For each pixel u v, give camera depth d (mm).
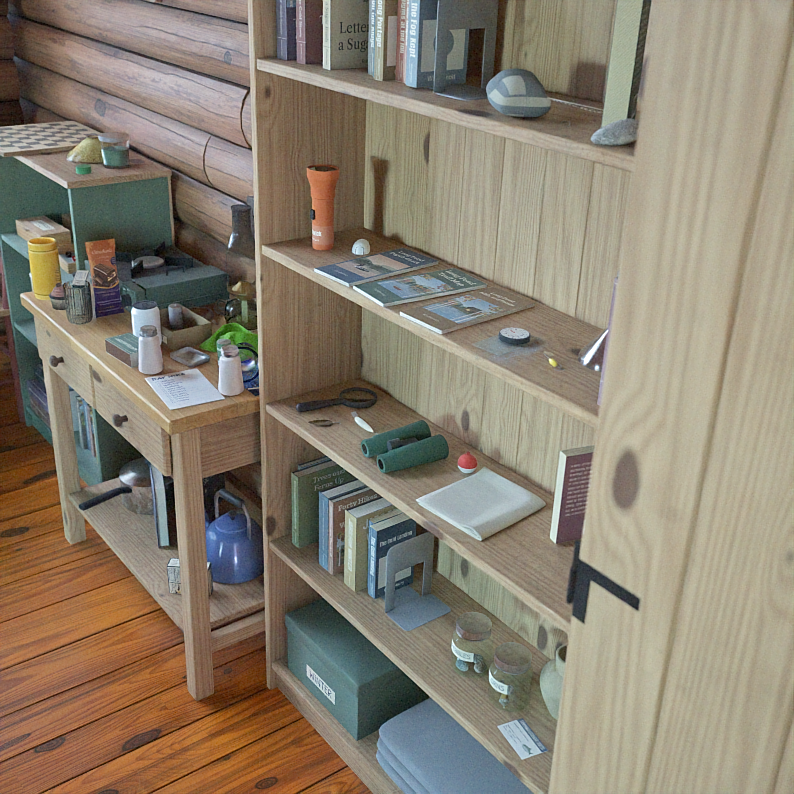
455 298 1799
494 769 2102
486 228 1882
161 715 2483
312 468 2315
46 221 3437
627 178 1590
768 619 816
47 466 3534
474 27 1622
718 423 808
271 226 2060
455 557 2223
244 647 2716
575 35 1606
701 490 844
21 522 3217
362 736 2311
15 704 2503
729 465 810
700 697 897
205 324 2513
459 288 1847
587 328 1708
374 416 2180
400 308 1763
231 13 2549
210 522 2780
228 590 2642
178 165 2980
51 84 3635
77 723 2452
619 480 912
